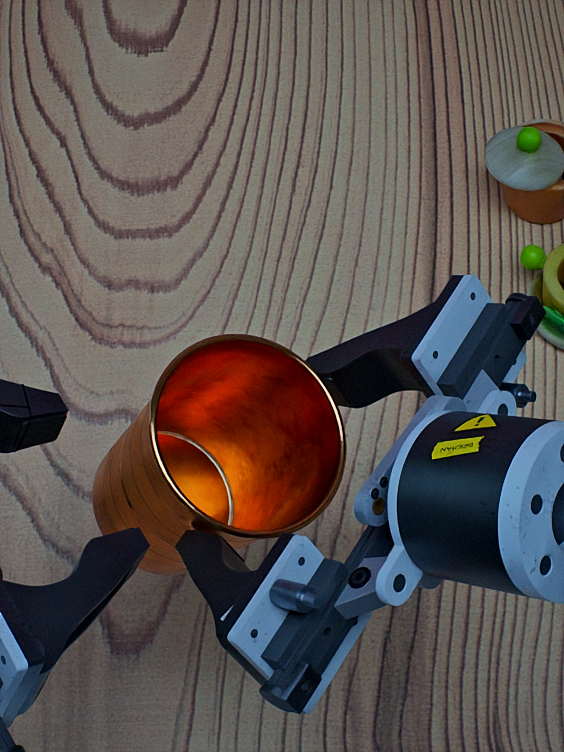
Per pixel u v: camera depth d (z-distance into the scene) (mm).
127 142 864
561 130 812
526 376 770
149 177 849
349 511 729
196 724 669
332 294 801
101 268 813
